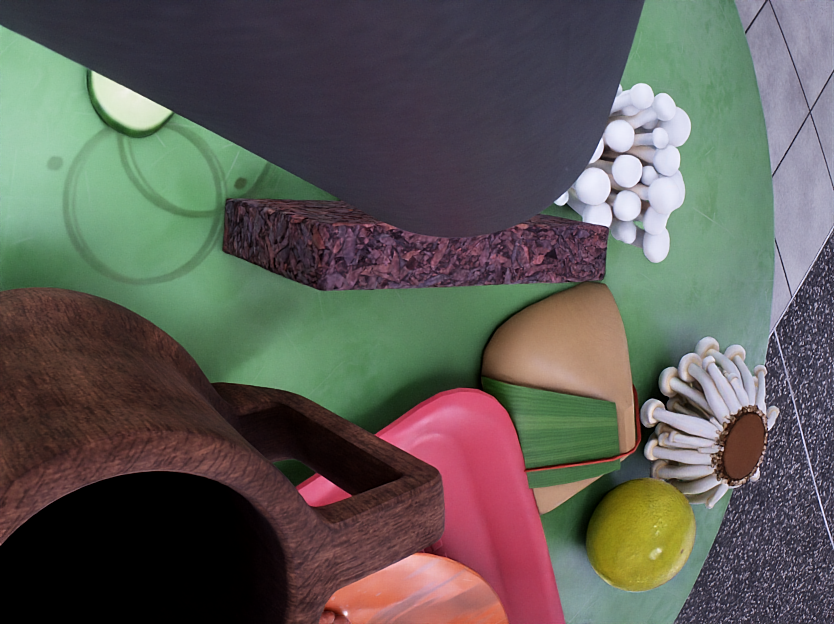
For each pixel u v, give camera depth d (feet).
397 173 0.329
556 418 1.362
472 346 1.440
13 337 0.887
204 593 0.902
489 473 1.422
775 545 5.738
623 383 1.341
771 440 5.509
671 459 1.474
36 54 1.189
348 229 1.013
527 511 1.424
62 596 1.058
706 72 1.585
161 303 1.270
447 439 1.416
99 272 1.240
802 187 5.352
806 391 5.625
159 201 1.257
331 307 1.351
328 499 1.356
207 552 0.946
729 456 1.375
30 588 1.075
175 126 1.254
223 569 0.891
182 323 1.282
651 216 1.284
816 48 5.331
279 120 0.242
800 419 5.638
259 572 0.807
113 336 0.922
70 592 1.067
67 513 1.207
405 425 1.320
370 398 1.387
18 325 0.911
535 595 1.478
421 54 0.189
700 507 1.715
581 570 1.597
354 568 0.745
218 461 0.687
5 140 1.187
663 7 1.531
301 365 1.345
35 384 0.782
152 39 0.171
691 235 1.601
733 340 1.686
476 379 1.449
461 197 0.410
